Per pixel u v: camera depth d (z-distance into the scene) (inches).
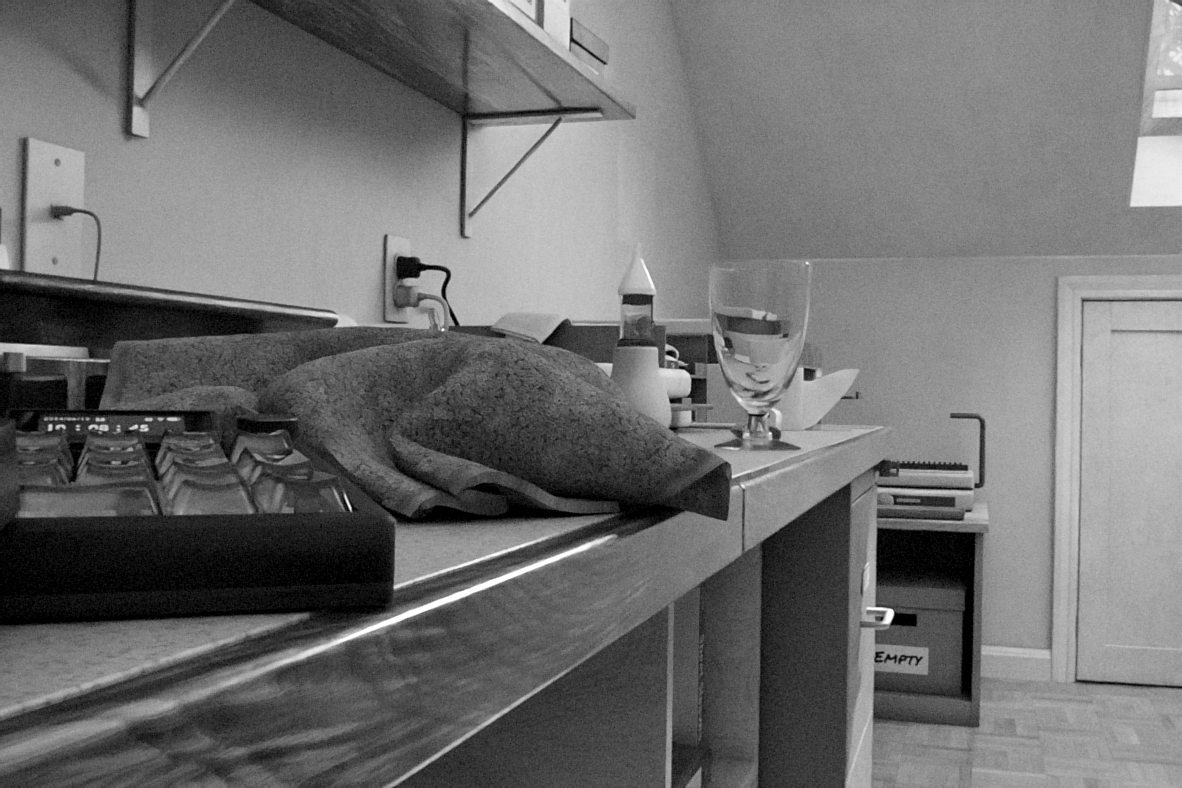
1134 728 115.82
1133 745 110.09
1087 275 135.00
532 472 17.76
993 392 137.92
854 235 140.05
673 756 49.78
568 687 39.36
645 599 17.26
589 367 20.63
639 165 110.76
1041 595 136.08
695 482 18.44
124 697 7.00
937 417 139.76
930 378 140.04
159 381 20.85
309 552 9.72
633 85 108.56
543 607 13.20
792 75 125.15
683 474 17.72
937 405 139.77
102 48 42.73
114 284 21.88
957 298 139.23
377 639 9.54
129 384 20.76
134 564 9.24
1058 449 135.13
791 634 54.73
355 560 9.86
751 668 54.30
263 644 8.54
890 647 121.17
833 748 54.09
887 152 130.08
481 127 75.72
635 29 108.98
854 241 140.75
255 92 52.01
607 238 101.55
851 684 55.70
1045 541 136.03
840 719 54.02
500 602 12.01
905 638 120.71
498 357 17.68
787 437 49.89
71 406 27.18
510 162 80.47
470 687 11.31
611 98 68.05
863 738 62.50
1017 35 116.14
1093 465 134.66
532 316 63.45
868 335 142.22
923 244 138.89
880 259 141.88
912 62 120.95
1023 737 112.81
